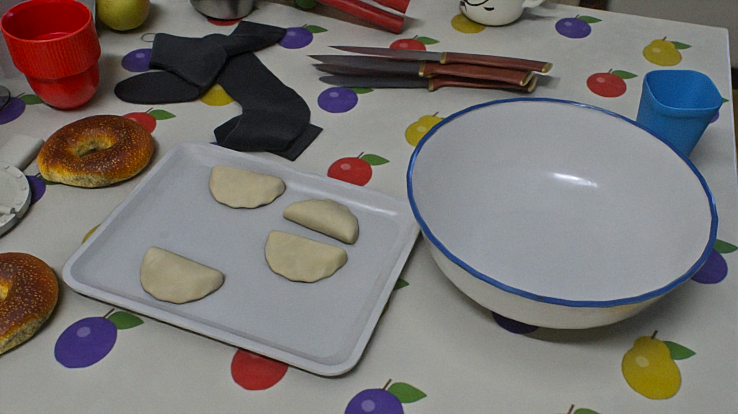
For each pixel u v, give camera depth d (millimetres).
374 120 851
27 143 785
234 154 779
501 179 756
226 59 920
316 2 996
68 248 700
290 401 595
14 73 881
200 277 657
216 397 596
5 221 704
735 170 809
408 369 619
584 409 599
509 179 758
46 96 814
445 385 610
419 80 901
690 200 667
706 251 599
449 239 702
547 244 720
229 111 853
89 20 790
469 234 724
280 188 753
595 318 586
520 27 1000
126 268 683
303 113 849
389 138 829
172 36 941
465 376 616
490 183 753
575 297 675
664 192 698
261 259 696
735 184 793
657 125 735
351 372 615
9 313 615
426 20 1005
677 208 682
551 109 740
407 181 647
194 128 830
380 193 745
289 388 603
